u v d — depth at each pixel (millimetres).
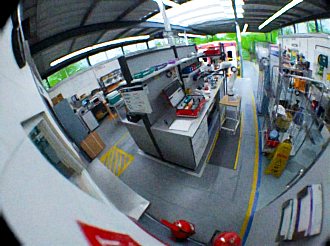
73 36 1402
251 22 4305
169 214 1333
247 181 1411
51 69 2546
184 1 2000
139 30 4217
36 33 558
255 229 647
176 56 2039
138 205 638
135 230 335
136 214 582
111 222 259
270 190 1127
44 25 592
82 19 1335
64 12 721
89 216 185
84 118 3809
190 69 2208
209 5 2434
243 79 4956
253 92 3627
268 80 1752
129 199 684
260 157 1647
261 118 2431
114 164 2411
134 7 1755
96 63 4300
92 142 2708
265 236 405
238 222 974
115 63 5149
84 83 3997
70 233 73
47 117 636
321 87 1287
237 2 1918
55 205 101
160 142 1789
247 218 967
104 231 165
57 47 1670
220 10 2972
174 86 1787
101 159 2644
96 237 118
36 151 164
